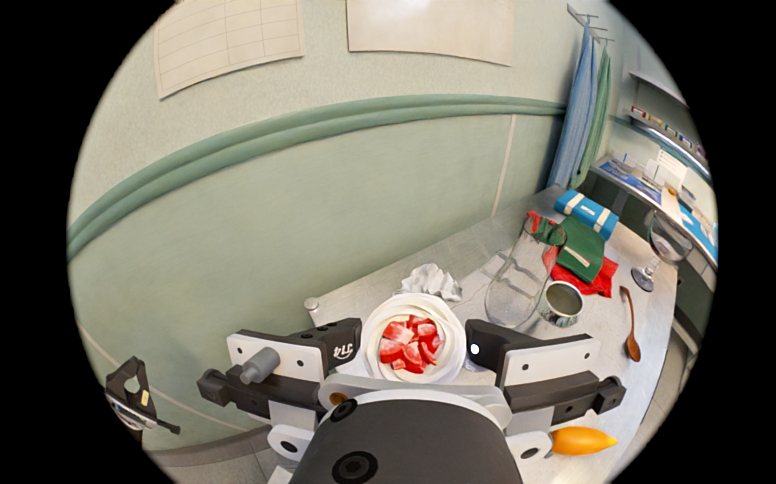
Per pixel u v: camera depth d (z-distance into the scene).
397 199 0.505
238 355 0.081
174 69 0.160
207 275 0.350
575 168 0.833
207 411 0.541
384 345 0.125
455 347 0.122
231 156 0.275
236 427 0.691
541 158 0.772
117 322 0.249
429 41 0.322
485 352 0.118
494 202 0.735
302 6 0.203
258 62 0.224
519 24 0.375
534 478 0.158
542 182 0.887
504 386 0.071
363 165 0.414
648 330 0.276
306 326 0.575
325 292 0.544
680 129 0.677
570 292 0.258
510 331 0.116
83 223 0.144
